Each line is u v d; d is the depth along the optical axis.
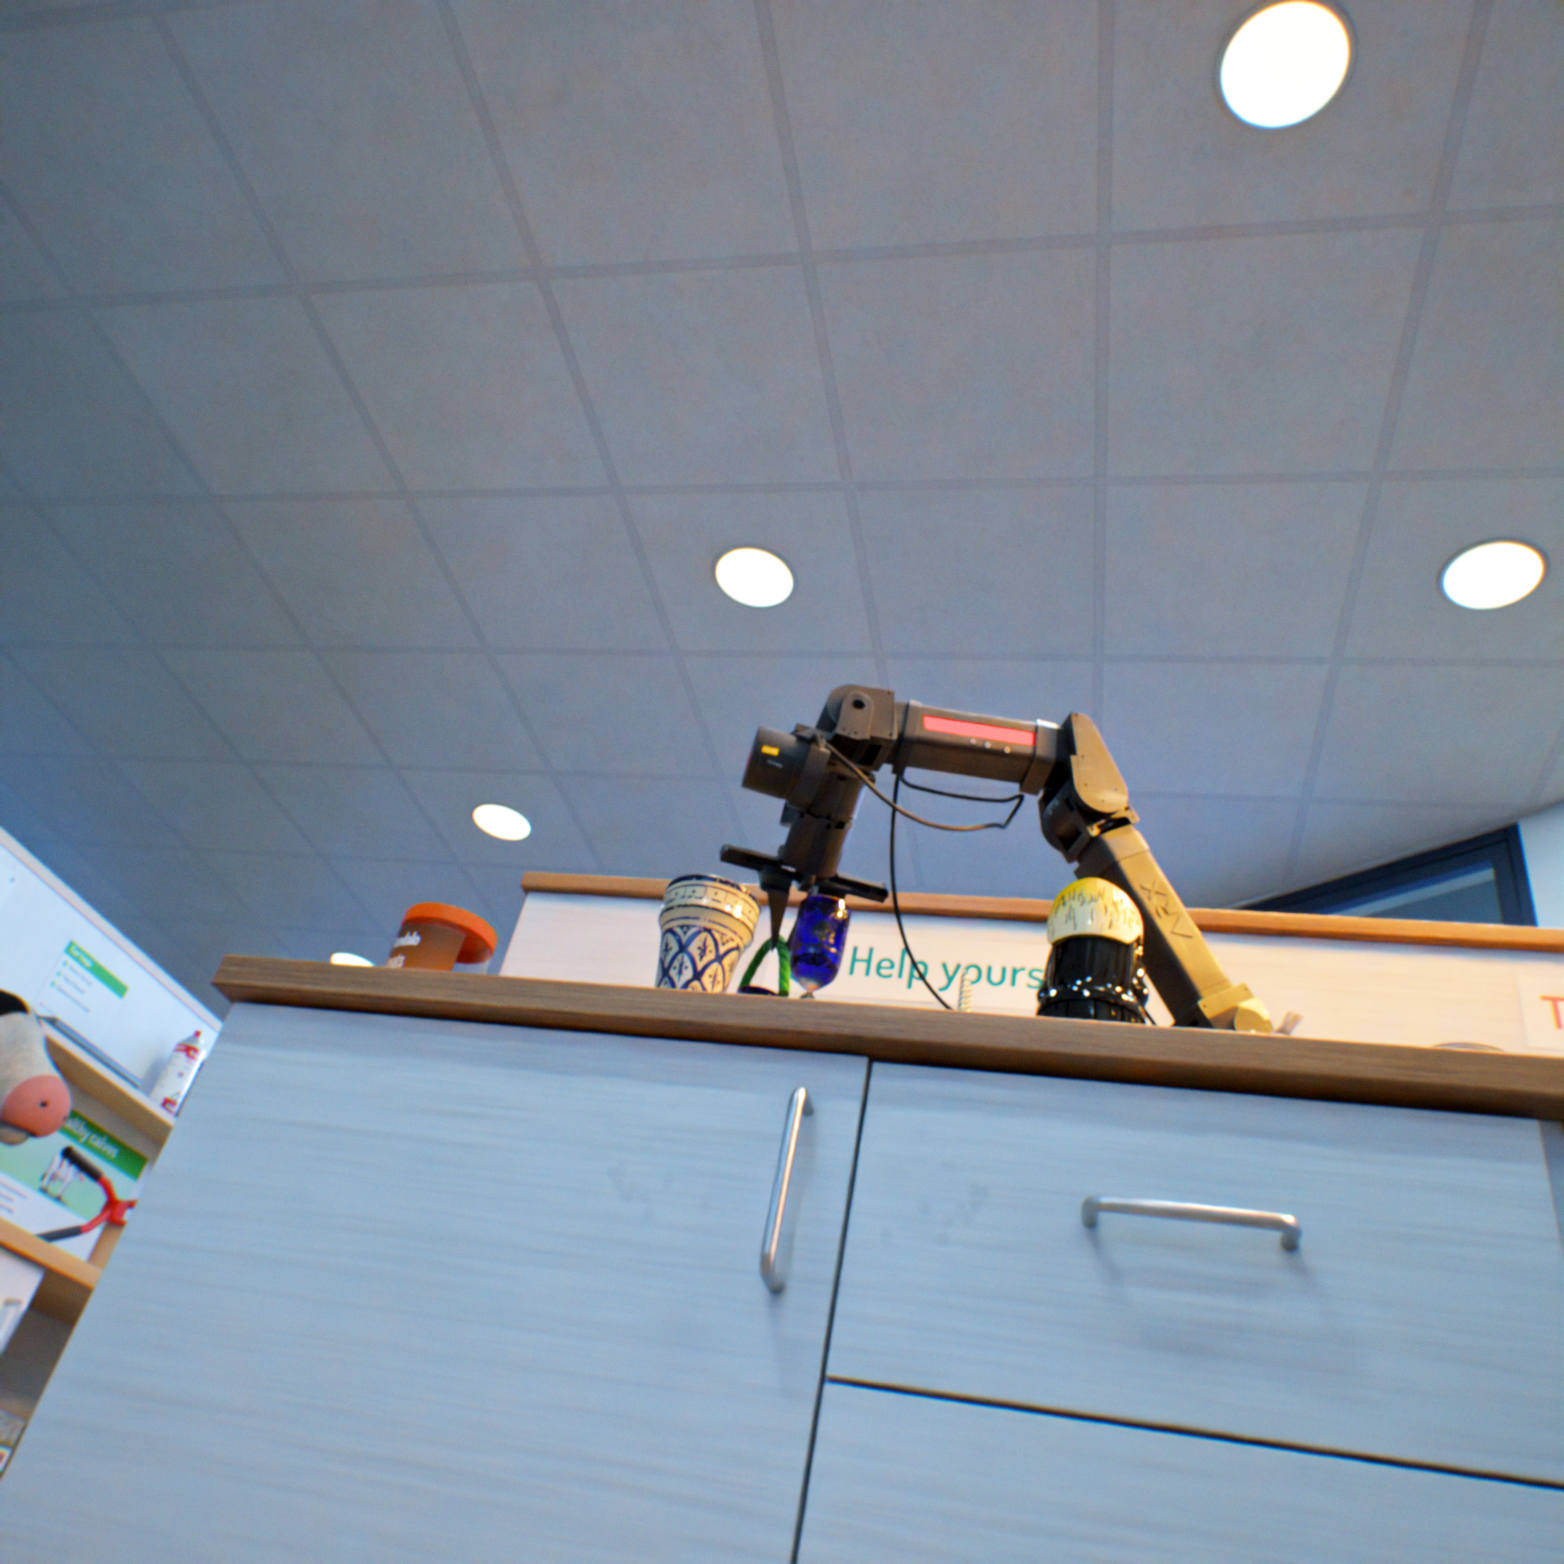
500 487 3.302
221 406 3.241
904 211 2.527
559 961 1.592
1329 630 3.217
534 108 2.486
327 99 2.542
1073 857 1.271
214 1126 1.020
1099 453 2.907
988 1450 0.790
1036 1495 0.771
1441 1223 0.828
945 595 3.343
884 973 1.507
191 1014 3.032
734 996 0.992
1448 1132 0.863
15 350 3.207
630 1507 0.802
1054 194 2.450
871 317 2.728
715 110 2.431
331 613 3.828
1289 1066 0.886
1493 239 2.380
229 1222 0.967
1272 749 3.607
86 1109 2.729
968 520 3.128
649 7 2.302
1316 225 2.414
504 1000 1.023
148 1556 0.830
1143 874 1.228
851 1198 0.919
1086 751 1.274
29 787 5.000
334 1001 1.066
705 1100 0.965
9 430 3.438
